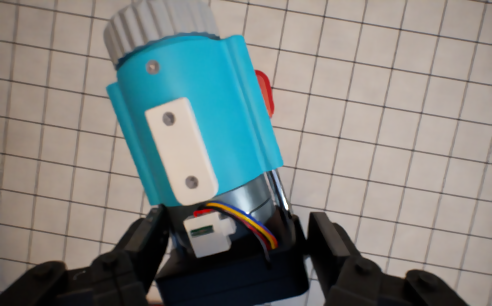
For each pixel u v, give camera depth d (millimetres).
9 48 396
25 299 77
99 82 397
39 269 86
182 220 123
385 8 380
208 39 119
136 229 122
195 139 110
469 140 392
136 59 111
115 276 86
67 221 414
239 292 115
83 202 412
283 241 115
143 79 112
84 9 389
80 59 395
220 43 125
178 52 110
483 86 386
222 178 116
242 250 120
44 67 397
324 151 398
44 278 85
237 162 119
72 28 392
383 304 90
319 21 384
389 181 399
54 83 398
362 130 394
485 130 390
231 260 114
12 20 393
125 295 73
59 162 408
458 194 398
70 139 404
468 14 379
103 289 81
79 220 414
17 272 423
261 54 389
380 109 391
